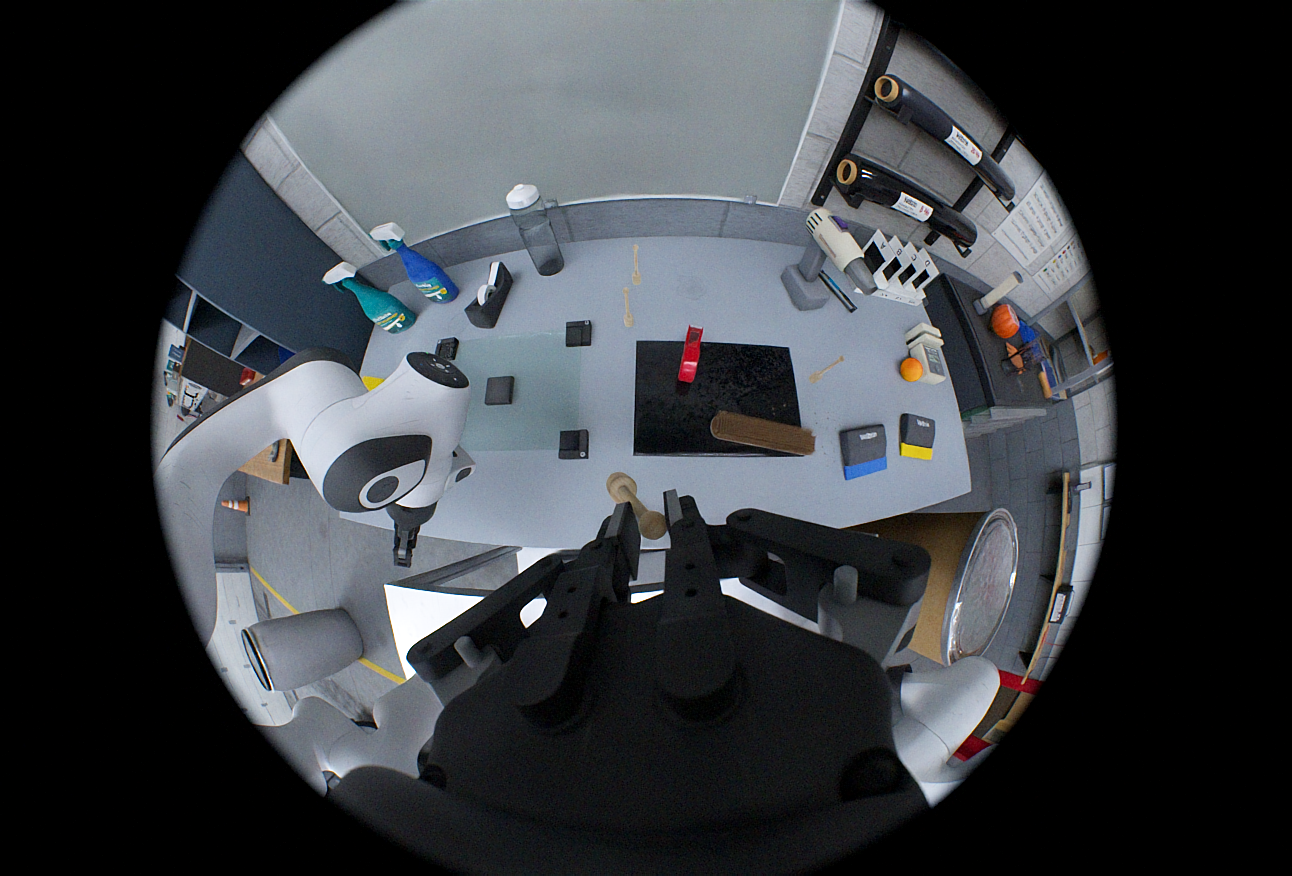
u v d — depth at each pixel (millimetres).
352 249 470
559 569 84
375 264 557
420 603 439
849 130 263
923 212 308
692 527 84
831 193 441
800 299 545
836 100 218
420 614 433
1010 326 354
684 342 552
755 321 560
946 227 309
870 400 508
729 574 79
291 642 545
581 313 578
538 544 466
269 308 275
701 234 628
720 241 624
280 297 302
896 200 314
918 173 285
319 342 460
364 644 1111
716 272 597
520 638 66
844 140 290
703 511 471
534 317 582
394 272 614
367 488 156
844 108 228
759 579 74
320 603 1164
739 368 534
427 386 201
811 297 519
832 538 54
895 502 451
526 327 576
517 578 80
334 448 133
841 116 248
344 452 138
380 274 601
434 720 240
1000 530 384
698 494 479
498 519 478
